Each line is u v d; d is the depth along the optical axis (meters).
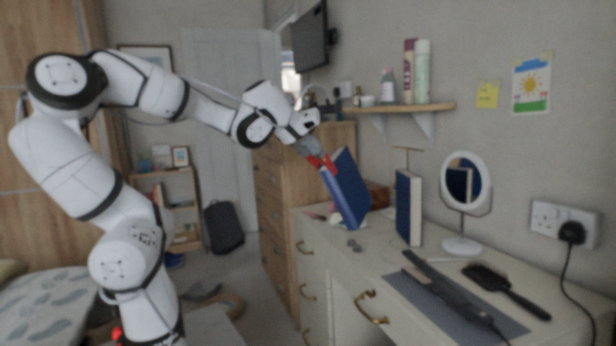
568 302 0.747
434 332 0.675
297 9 2.341
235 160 3.190
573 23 0.763
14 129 0.574
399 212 1.161
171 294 0.694
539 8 0.829
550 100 0.832
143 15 2.782
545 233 0.857
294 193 1.692
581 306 0.711
